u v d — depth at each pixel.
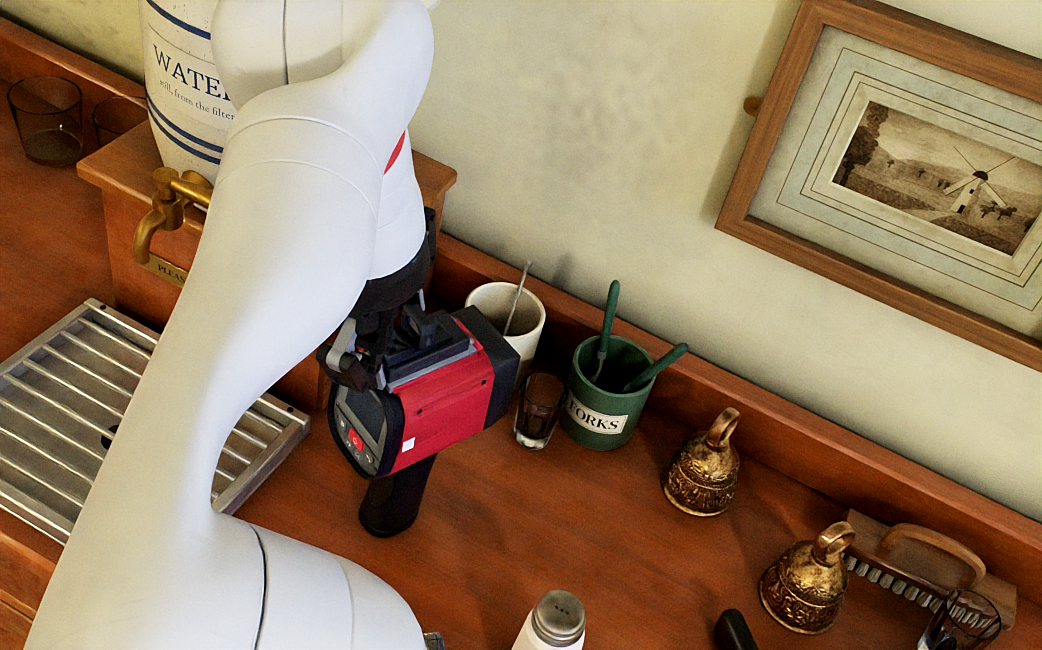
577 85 1.020
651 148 1.019
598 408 1.043
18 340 1.080
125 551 0.319
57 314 1.111
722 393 1.078
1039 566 1.011
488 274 1.146
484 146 1.115
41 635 0.330
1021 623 1.022
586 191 1.084
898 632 0.994
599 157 1.053
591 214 1.097
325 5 0.521
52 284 1.138
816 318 1.037
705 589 0.994
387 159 0.514
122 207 1.029
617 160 1.045
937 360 1.000
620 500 1.049
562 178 1.090
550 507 1.031
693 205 1.032
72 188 1.245
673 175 1.024
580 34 0.988
